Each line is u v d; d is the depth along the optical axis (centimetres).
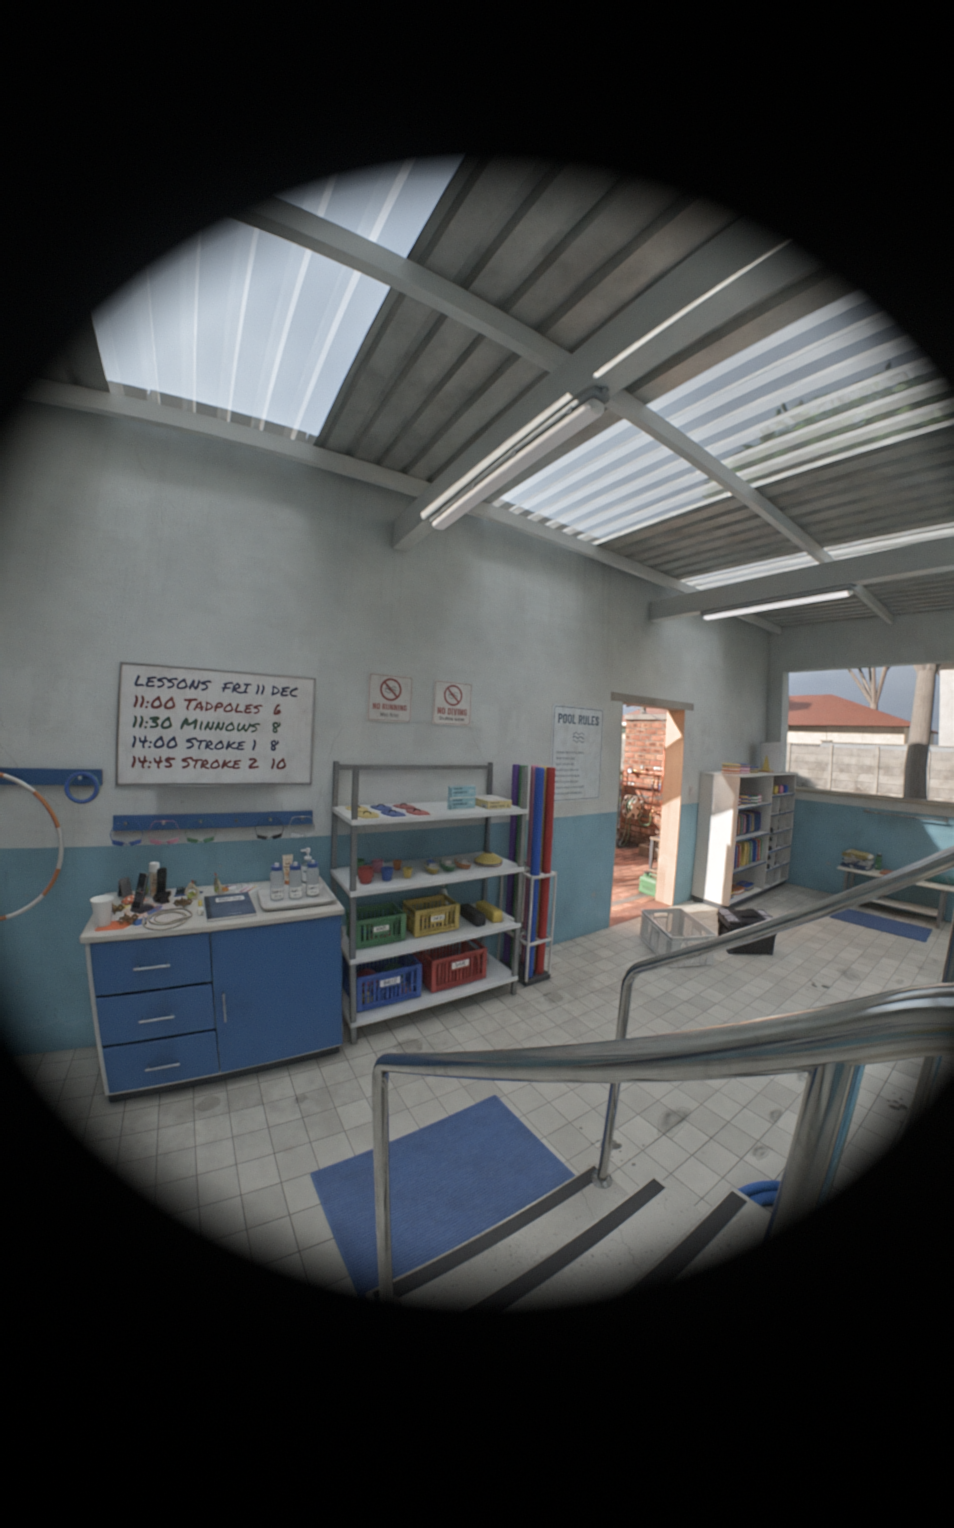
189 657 218.7
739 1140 163.7
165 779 212.6
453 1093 196.1
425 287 125.2
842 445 191.0
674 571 397.0
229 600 228.3
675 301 103.2
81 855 192.2
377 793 278.3
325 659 258.3
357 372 179.4
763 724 560.4
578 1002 279.5
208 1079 183.2
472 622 312.7
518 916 286.4
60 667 186.0
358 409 201.3
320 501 252.3
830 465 210.0
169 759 213.5
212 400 189.4
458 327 150.6
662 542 337.0
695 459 209.2
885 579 259.8
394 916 248.6
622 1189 130.3
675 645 444.9
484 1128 175.1
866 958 322.1
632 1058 34.2
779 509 265.6
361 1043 228.3
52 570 181.5
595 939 376.1
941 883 377.8
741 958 336.8
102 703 197.0
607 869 397.2
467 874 266.3
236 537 228.3
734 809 440.7
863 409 163.3
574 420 141.7
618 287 127.7
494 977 284.3
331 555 257.6
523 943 301.6
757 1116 176.2
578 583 367.9
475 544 312.2
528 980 299.4
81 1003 189.3
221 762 227.6
